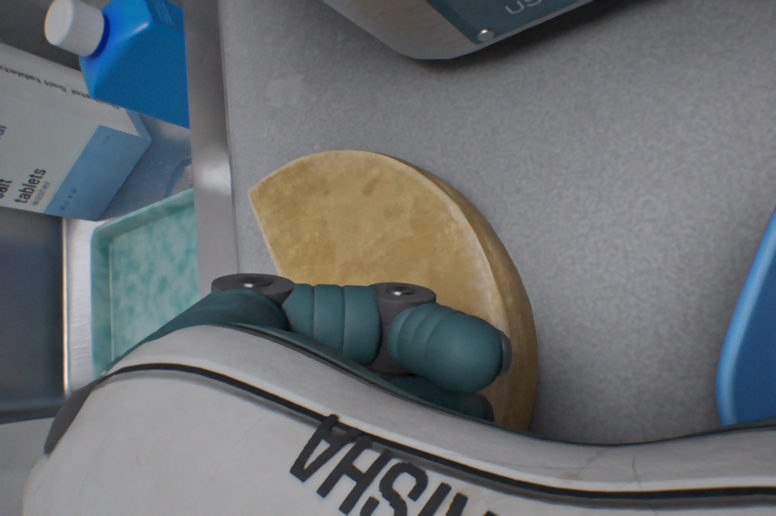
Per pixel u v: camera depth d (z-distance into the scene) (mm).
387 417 50
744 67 166
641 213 177
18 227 650
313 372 55
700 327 165
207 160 284
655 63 179
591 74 189
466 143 211
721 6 171
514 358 170
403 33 183
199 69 295
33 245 659
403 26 178
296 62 262
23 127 532
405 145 226
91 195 628
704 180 168
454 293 177
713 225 166
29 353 632
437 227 183
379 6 167
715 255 165
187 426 52
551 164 193
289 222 214
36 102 527
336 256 201
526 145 199
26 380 624
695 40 174
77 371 648
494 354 101
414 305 111
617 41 186
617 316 177
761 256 72
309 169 213
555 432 184
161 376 57
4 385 606
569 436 181
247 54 280
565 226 189
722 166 166
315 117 252
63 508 54
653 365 170
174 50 429
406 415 51
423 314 108
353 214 200
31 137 543
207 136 286
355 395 53
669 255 171
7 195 575
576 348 183
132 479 51
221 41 289
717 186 166
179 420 52
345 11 177
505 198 201
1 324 615
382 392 55
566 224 189
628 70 183
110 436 55
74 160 585
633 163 179
